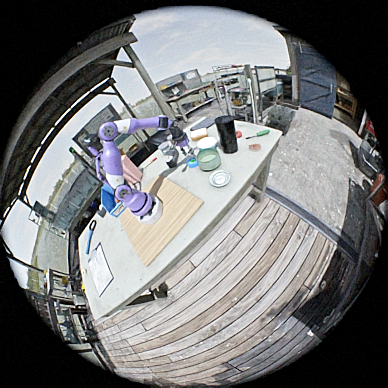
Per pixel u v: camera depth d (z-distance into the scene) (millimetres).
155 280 471
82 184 2138
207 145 713
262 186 1020
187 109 3222
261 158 532
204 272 1084
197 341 629
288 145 1506
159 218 547
